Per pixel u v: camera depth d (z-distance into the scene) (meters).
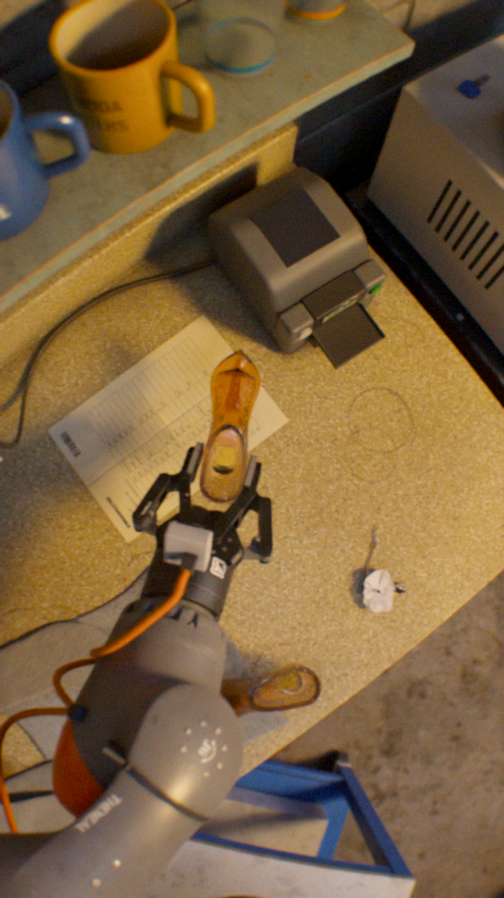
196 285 0.847
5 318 0.751
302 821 1.258
